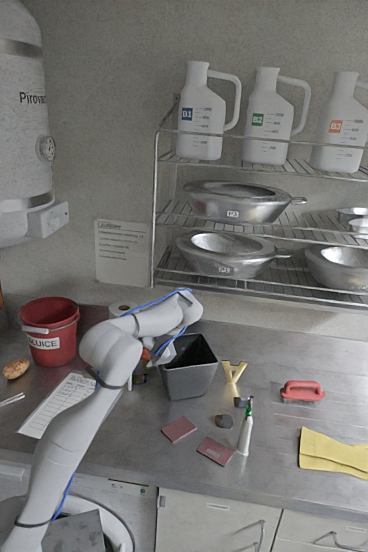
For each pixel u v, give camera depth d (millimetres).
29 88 903
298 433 1214
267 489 1028
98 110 1217
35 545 745
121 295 1509
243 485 1034
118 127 1231
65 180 1333
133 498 1183
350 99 922
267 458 1119
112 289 1502
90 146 1270
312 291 1204
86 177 1318
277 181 1238
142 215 1351
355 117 925
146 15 1087
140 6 1079
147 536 1261
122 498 1190
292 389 1345
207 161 1240
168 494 1100
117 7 1088
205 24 1077
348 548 1035
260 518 1091
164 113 1194
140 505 1193
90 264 1466
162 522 1162
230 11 1056
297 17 1041
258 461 1107
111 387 708
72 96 1209
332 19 1033
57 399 1267
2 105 857
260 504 1027
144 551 1301
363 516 993
